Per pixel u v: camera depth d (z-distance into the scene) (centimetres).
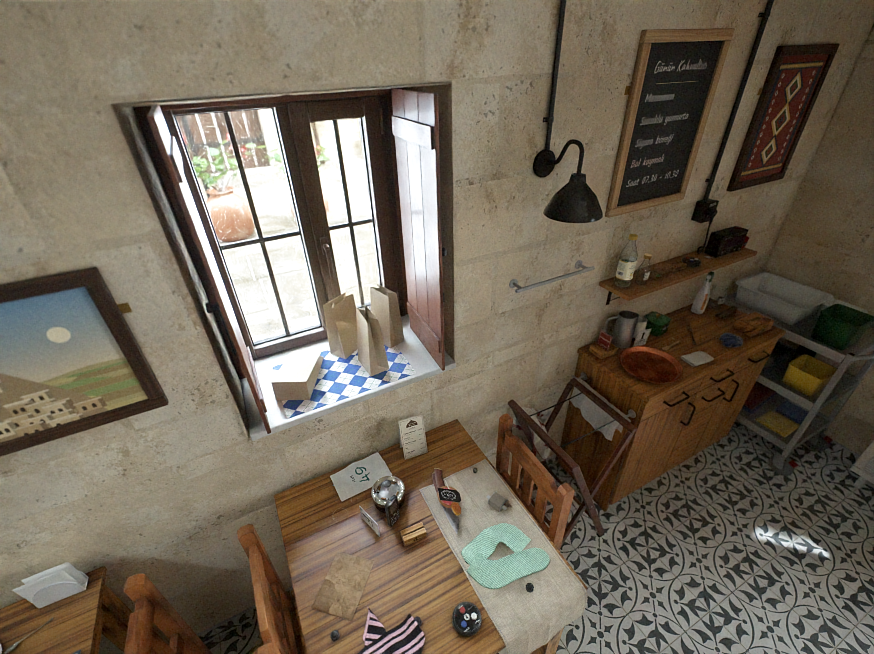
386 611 120.9
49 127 81.7
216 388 125.3
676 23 139.0
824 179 220.2
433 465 163.5
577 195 127.4
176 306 108.8
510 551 133.9
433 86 123.2
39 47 76.1
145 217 96.1
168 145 95.7
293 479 158.7
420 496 152.1
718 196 199.0
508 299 165.7
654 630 178.6
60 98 80.5
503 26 113.0
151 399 115.0
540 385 206.0
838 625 178.0
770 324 210.3
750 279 241.9
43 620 121.8
